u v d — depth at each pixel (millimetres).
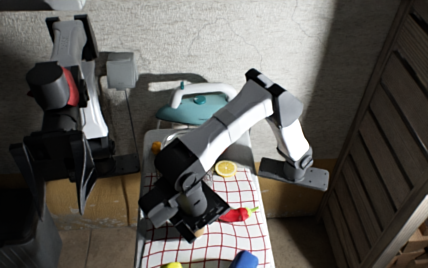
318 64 1256
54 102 596
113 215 1844
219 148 673
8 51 1134
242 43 1174
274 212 1936
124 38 1131
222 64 1227
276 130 822
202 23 1113
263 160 1105
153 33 1125
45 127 600
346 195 1557
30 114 1325
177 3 1061
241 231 951
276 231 1922
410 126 1105
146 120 1388
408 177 1131
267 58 1223
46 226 1628
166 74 1240
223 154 1131
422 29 1010
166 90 1290
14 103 1283
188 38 1147
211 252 910
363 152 1386
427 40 989
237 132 681
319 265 1799
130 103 1321
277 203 1874
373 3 1106
